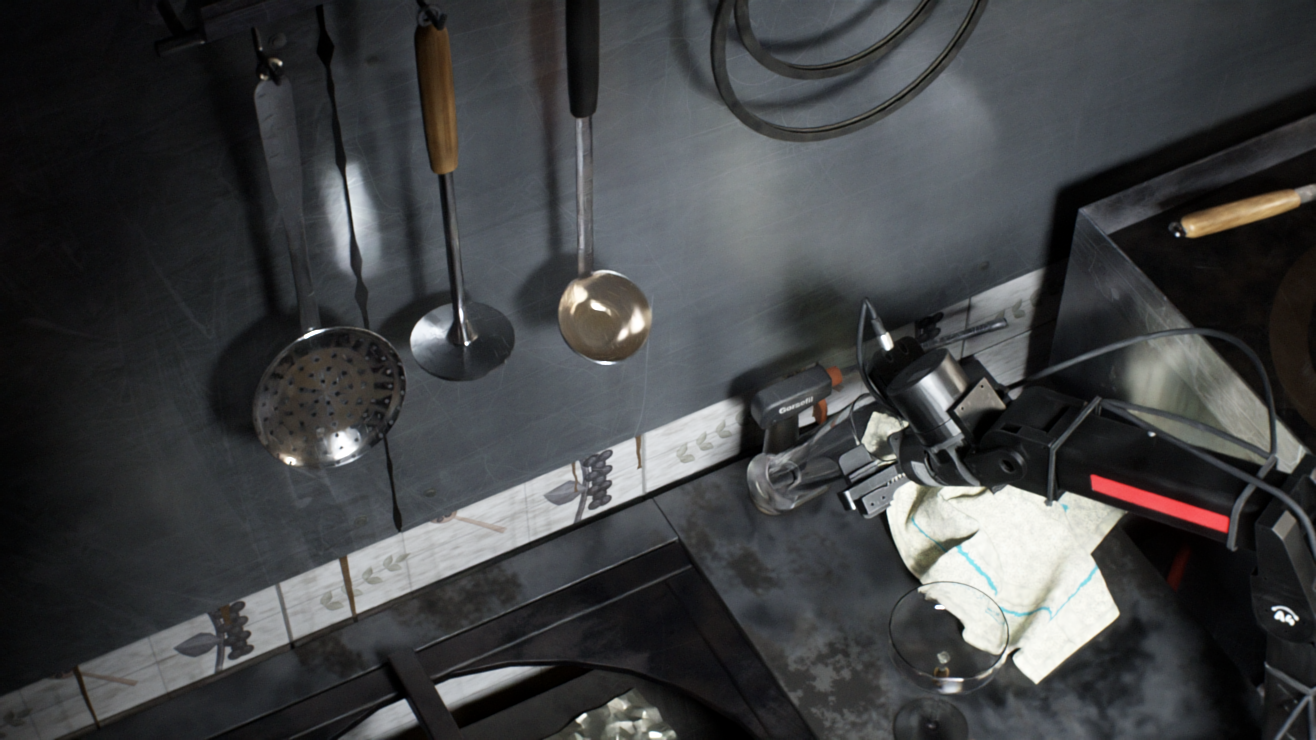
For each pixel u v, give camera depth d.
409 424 1.870
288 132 1.473
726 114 1.799
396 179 1.660
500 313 1.727
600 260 1.847
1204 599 2.512
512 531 2.061
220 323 1.672
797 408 1.992
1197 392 1.941
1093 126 2.075
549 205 1.768
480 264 1.775
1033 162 2.066
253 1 1.214
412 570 2.024
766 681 1.950
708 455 2.137
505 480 1.994
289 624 1.987
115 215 1.543
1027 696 1.940
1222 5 2.045
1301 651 1.581
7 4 1.371
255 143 1.564
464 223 1.732
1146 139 2.136
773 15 1.744
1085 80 2.017
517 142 1.699
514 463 1.983
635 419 2.029
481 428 1.924
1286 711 1.635
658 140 1.779
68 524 1.740
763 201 1.902
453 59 1.604
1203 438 1.960
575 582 2.033
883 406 1.784
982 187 2.052
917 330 2.170
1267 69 2.161
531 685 2.268
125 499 1.754
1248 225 2.071
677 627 1.995
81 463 1.700
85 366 1.630
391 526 1.958
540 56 1.647
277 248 1.648
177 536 1.819
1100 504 2.086
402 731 2.207
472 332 1.697
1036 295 2.237
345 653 1.976
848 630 1.992
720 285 1.954
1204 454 1.563
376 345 1.669
